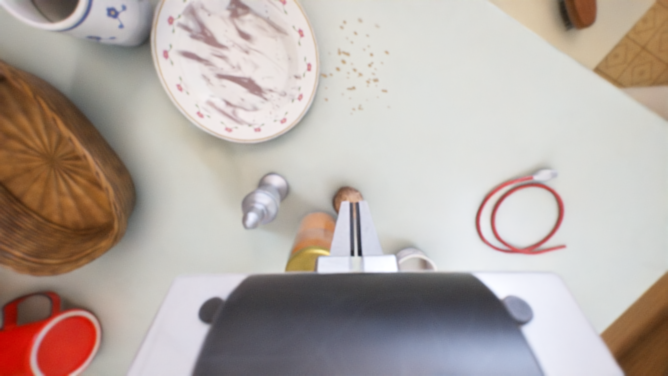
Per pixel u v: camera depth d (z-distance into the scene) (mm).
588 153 386
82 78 345
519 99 363
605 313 465
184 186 387
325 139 372
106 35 284
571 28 602
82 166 370
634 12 600
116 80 346
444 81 354
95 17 256
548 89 360
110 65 341
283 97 346
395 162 384
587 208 410
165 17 312
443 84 355
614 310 463
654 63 1066
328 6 327
